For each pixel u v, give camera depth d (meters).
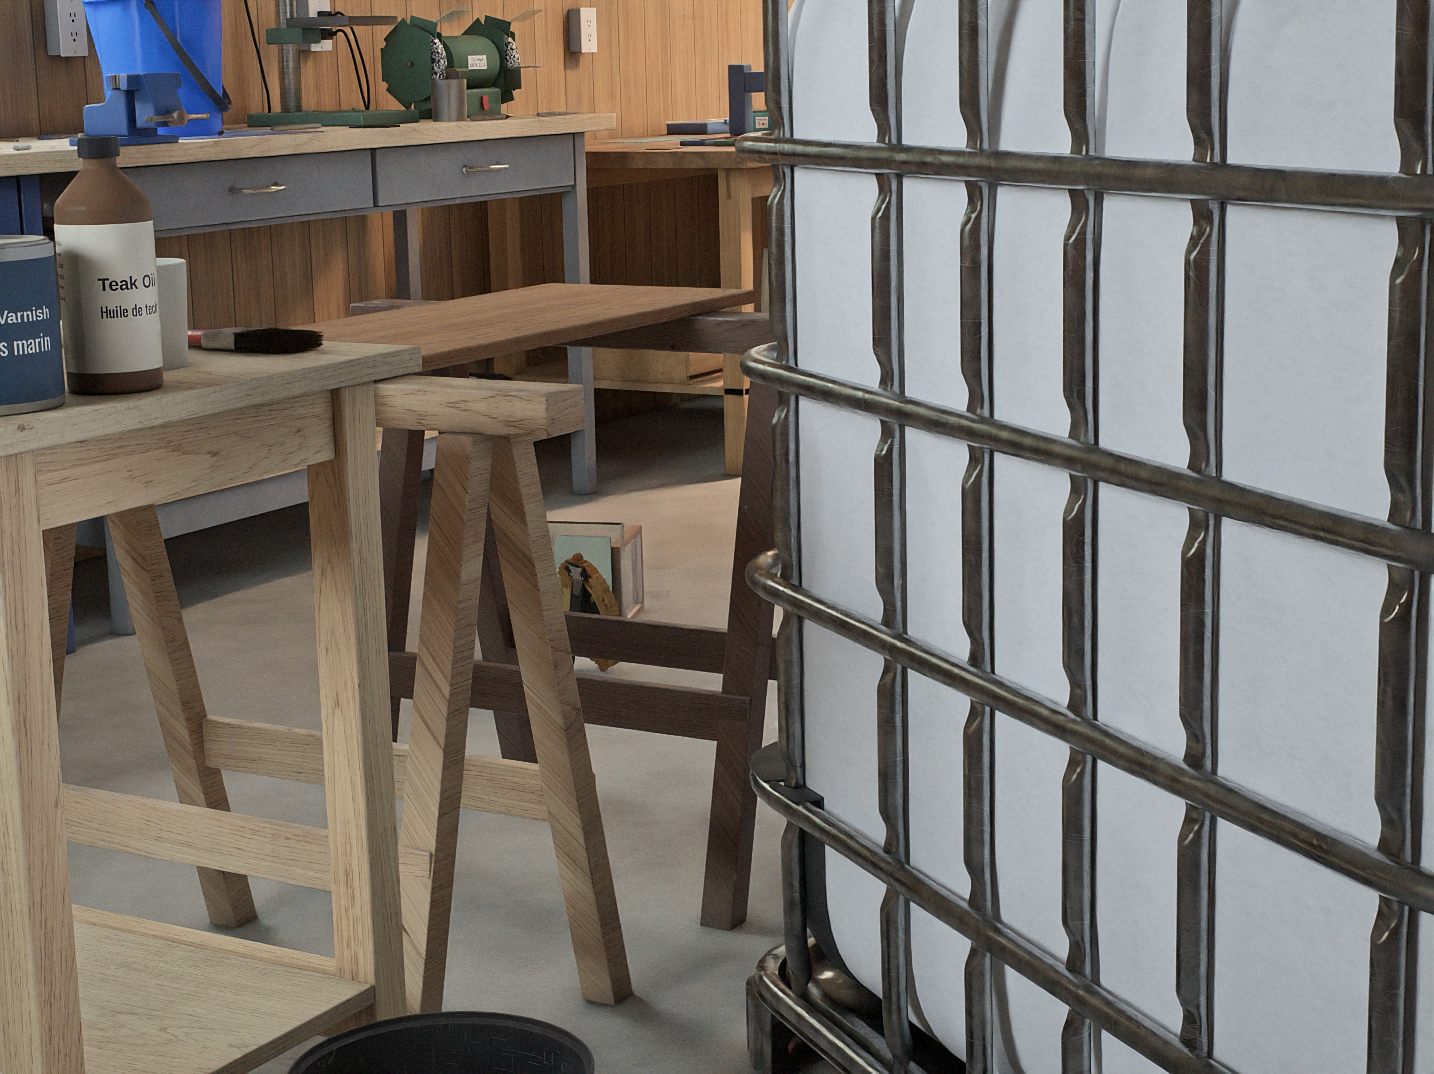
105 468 1.850
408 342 2.676
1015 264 1.924
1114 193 1.781
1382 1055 1.554
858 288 2.187
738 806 2.957
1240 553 1.678
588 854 2.661
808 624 2.362
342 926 2.182
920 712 2.157
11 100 4.981
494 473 2.502
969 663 2.028
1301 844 1.586
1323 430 1.578
